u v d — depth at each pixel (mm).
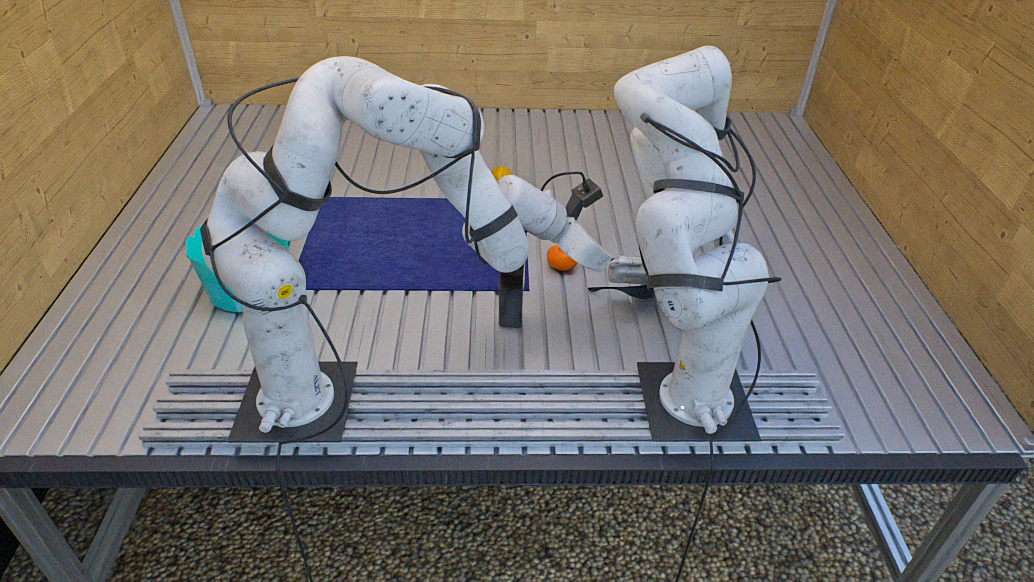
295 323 1070
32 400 1243
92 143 1580
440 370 1284
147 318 1412
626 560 1813
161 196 1752
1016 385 1296
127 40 1727
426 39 2048
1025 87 1278
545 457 1184
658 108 1005
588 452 1191
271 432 1158
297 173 966
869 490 1745
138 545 1806
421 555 1807
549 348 1380
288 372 1113
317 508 1903
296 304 1039
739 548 1849
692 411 1188
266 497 1924
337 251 1594
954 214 1474
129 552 1791
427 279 1526
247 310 1021
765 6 2014
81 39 1536
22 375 1287
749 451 1209
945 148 1505
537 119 2135
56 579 1417
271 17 1998
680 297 998
